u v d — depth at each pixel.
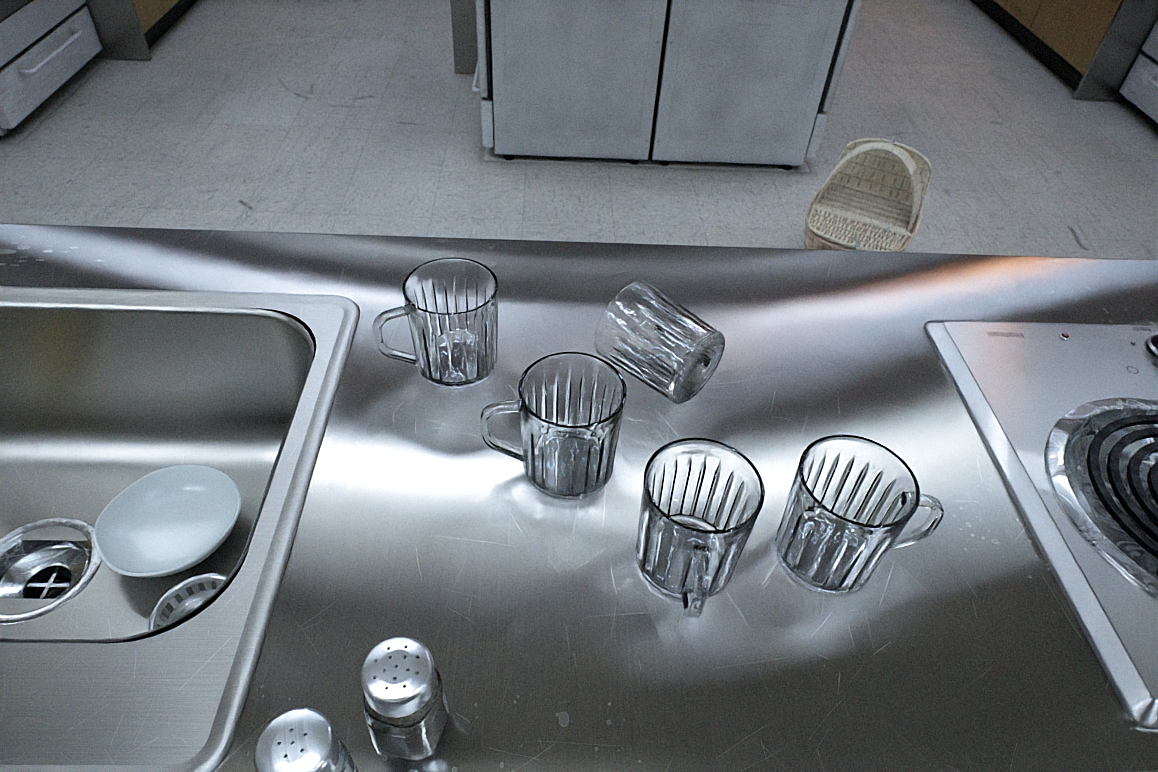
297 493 0.588
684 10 2.483
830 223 2.150
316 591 0.533
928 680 0.508
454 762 0.457
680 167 2.871
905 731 0.483
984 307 0.807
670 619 0.531
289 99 3.118
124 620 0.711
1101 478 0.609
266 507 0.579
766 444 0.652
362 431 0.640
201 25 3.633
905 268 0.852
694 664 0.508
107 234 0.824
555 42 2.546
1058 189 2.892
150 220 2.451
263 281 0.779
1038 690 0.507
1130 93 3.398
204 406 0.821
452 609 0.528
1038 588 0.563
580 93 2.668
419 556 0.557
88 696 0.472
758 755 0.468
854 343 0.754
